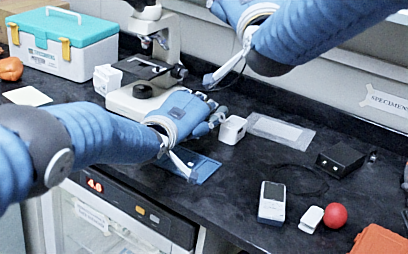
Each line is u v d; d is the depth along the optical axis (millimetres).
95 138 539
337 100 1297
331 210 913
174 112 989
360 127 1269
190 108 1017
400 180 1127
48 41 1366
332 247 890
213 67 1484
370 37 1172
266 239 889
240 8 733
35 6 1592
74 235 1501
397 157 1224
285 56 558
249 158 1136
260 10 676
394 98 1198
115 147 612
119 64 1202
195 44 1512
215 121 1081
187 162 1082
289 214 963
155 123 910
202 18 1430
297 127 1299
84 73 1384
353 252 823
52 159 432
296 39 504
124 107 1214
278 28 524
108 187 1100
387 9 382
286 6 508
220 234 914
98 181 1115
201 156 1108
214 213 938
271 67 620
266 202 944
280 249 869
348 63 1214
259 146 1191
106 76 1294
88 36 1342
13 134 408
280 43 539
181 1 1451
